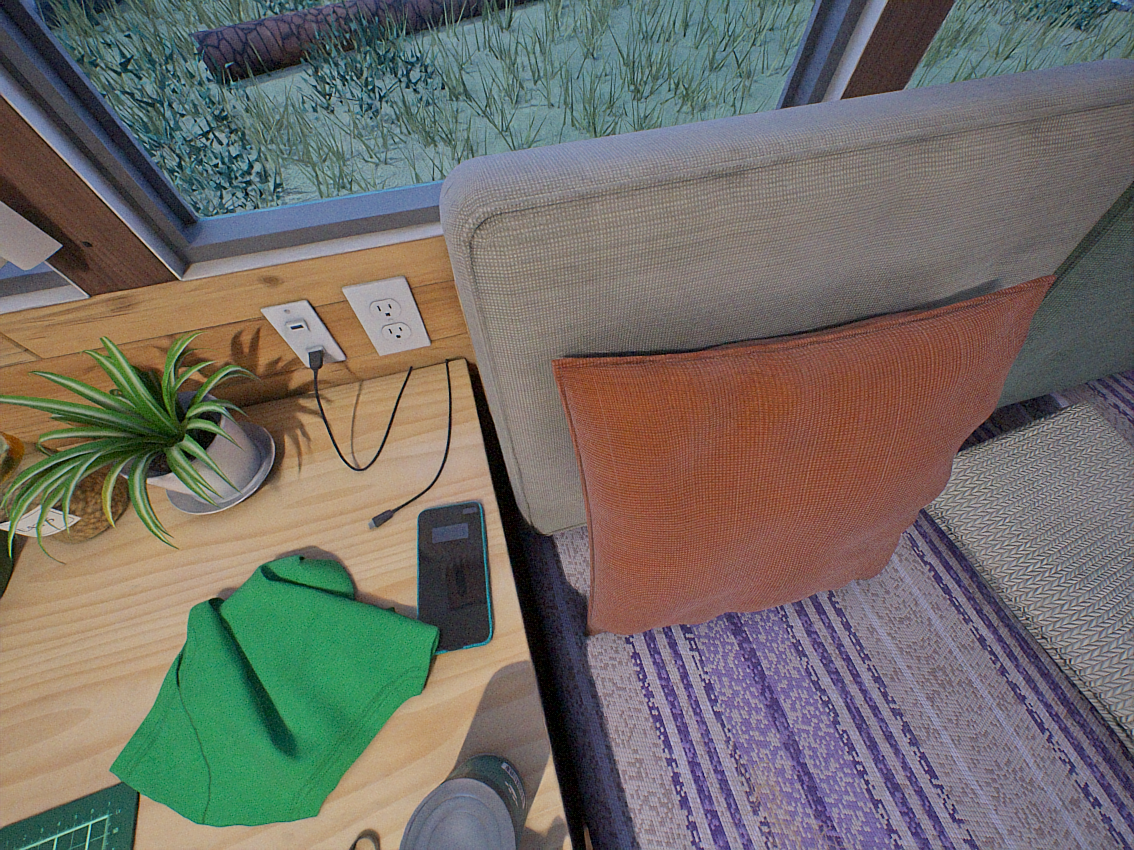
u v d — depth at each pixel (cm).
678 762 48.9
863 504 38.5
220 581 45.9
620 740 50.1
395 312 51.2
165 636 43.1
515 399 38.1
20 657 42.2
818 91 45.7
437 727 39.1
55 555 47.4
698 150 28.6
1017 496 56.4
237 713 37.1
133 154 37.2
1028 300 35.0
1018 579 52.5
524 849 34.9
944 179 32.3
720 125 31.1
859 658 54.0
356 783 37.1
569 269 29.4
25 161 31.1
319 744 36.8
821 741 49.6
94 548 47.8
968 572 59.2
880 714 50.9
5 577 45.7
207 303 44.4
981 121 31.2
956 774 48.0
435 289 50.9
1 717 39.6
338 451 51.4
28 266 33.9
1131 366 71.5
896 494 38.3
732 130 30.2
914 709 51.1
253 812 35.9
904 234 35.0
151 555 47.4
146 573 46.4
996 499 55.9
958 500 56.9
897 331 34.2
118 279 39.7
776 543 41.3
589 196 27.3
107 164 34.3
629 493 35.5
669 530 37.5
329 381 58.7
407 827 27.5
